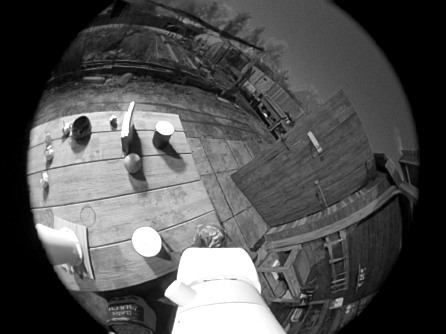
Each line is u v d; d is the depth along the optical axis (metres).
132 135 0.442
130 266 0.218
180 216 0.426
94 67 0.827
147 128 0.511
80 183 0.212
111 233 0.235
